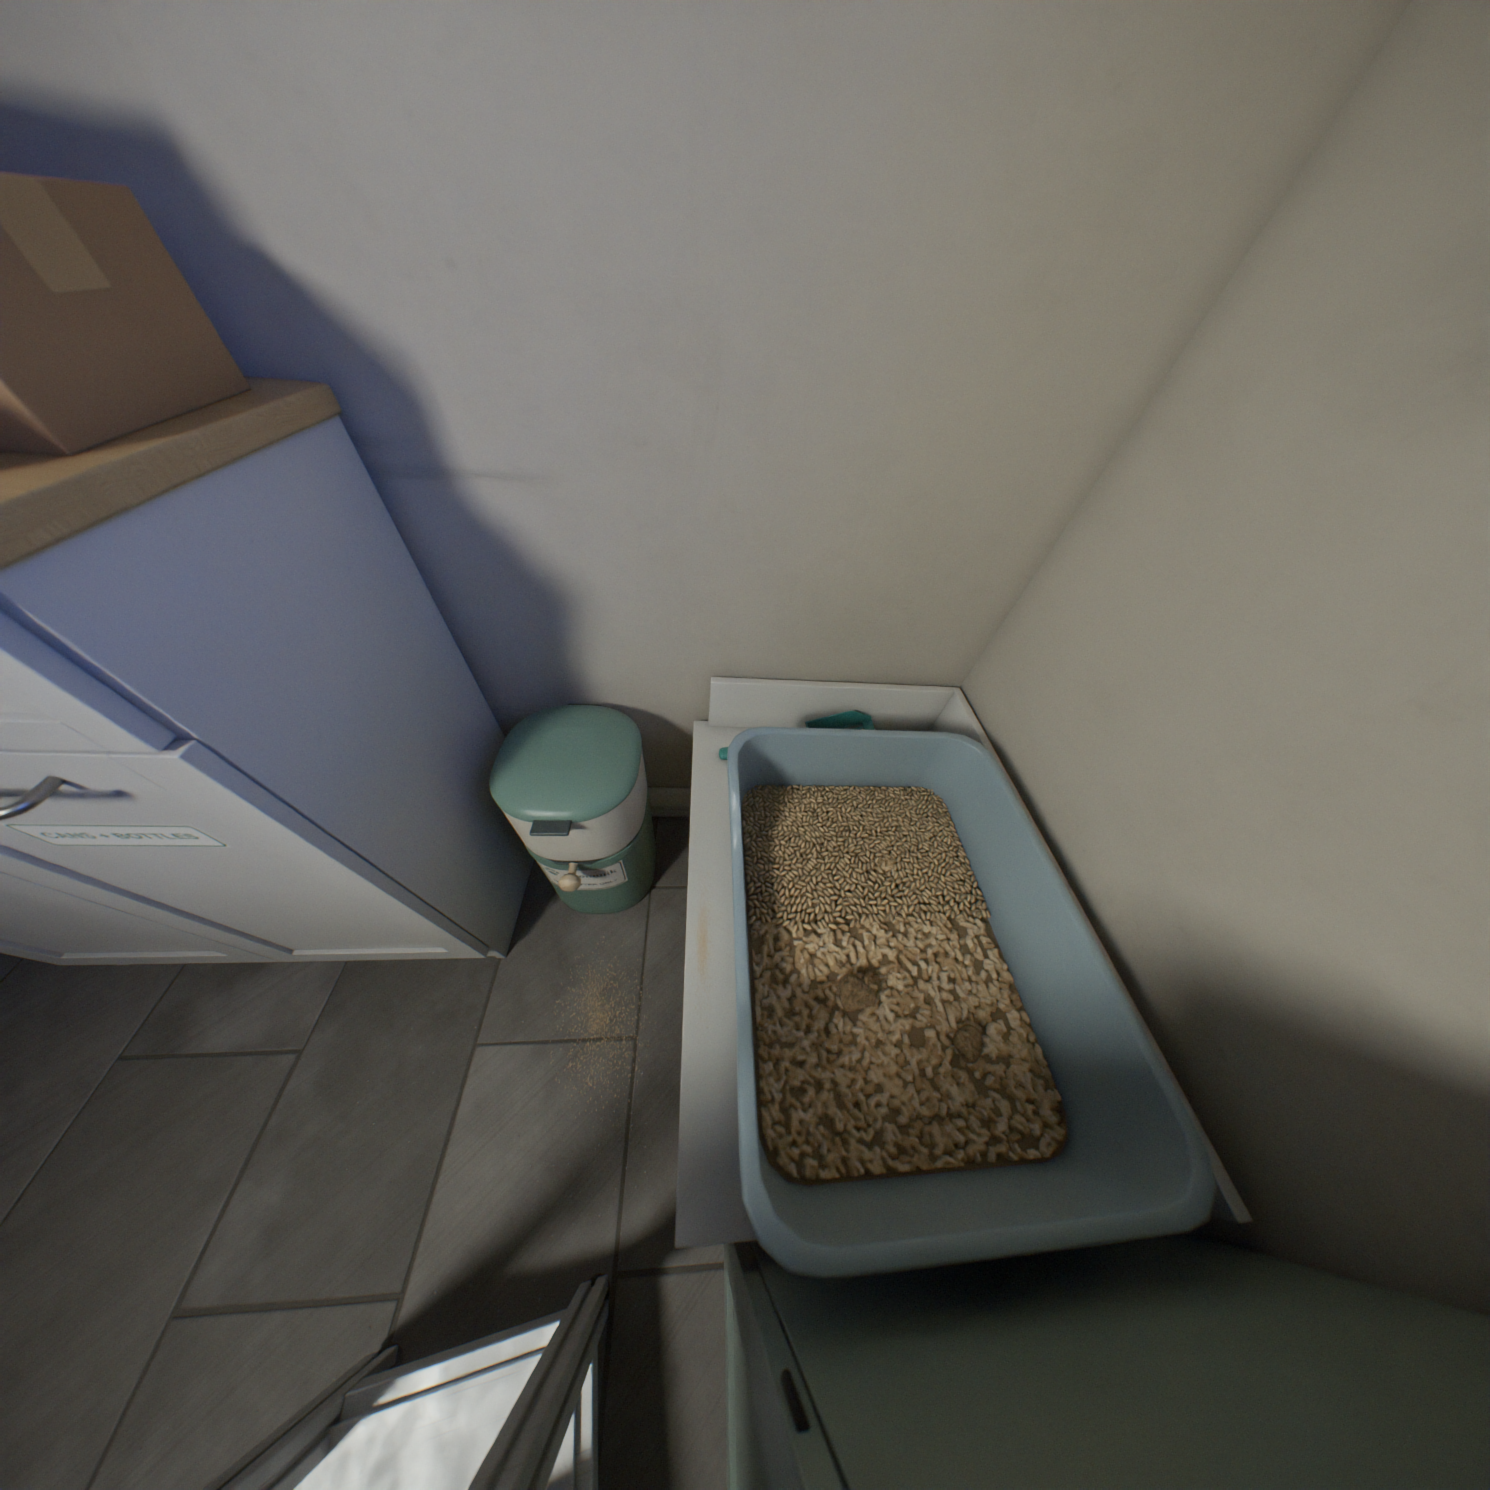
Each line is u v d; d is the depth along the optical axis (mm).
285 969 834
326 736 443
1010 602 686
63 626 254
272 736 386
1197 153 347
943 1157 422
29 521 234
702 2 289
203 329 346
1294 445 360
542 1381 401
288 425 383
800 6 292
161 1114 686
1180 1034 436
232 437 337
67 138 315
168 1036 750
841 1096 447
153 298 311
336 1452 436
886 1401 224
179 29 285
